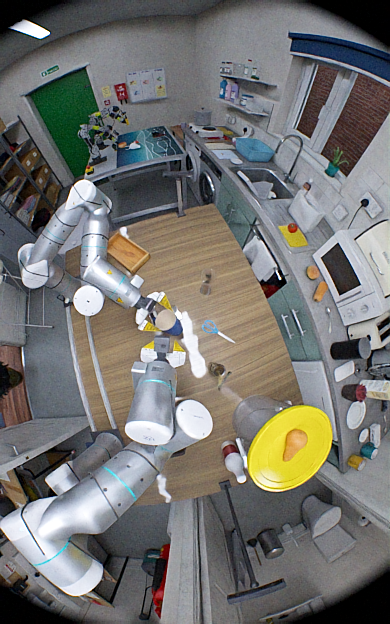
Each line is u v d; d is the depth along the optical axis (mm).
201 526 592
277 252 954
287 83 465
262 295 905
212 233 1031
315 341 780
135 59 756
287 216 938
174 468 660
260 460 372
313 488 1037
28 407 1424
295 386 758
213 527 731
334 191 753
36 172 1879
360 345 502
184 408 341
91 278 487
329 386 671
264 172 1145
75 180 2579
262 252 969
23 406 1423
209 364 782
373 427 505
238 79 759
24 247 532
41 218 1910
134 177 2419
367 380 581
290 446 340
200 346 841
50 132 1476
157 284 941
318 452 356
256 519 978
